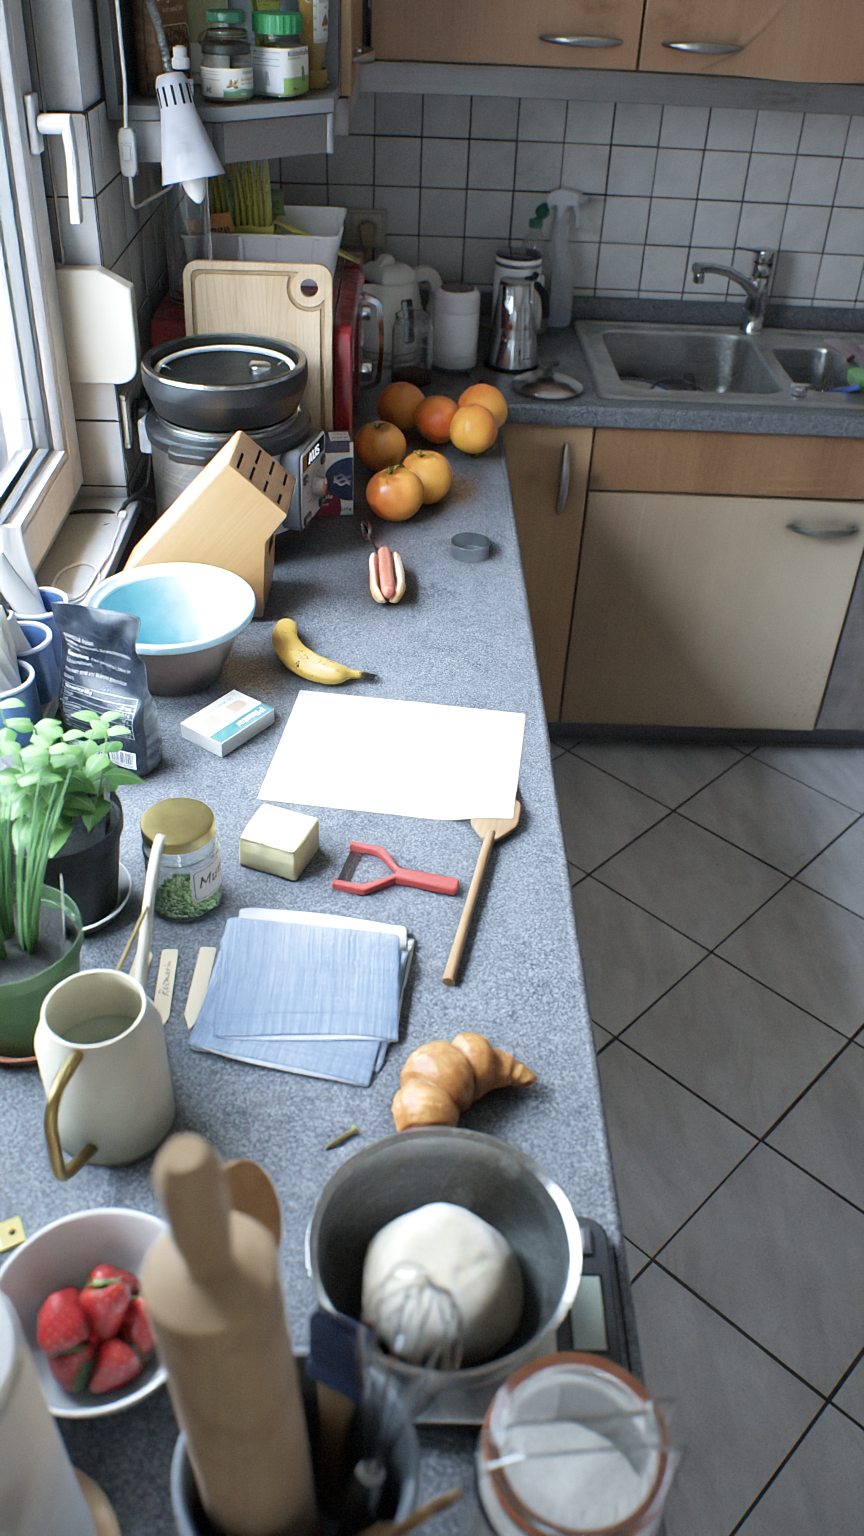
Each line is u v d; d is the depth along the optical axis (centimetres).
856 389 238.2
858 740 288.2
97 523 172.5
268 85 162.5
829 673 269.2
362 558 175.9
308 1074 100.8
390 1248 79.7
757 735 287.1
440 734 141.2
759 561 251.2
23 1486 56.6
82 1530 66.2
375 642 157.3
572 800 269.7
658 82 219.7
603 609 258.0
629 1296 86.3
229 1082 100.2
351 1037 102.9
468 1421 76.6
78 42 144.7
